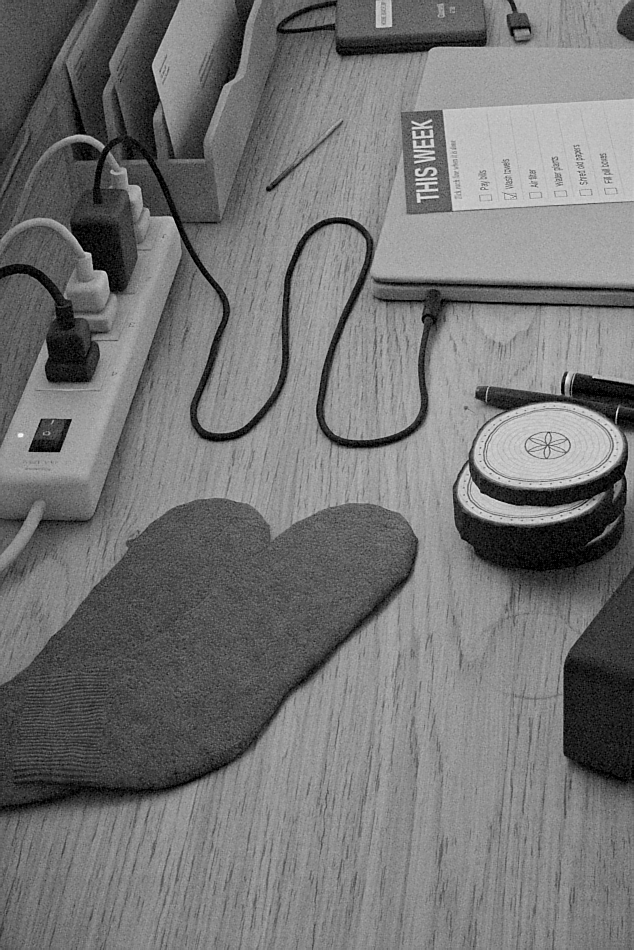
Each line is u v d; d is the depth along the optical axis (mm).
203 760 948
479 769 939
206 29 1429
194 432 1165
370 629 1021
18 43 1527
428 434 1146
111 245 1204
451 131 1386
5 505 1104
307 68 1523
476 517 1021
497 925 865
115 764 943
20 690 994
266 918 878
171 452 1152
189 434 1164
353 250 1309
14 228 1171
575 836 901
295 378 1200
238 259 1311
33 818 935
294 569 1049
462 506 1029
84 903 892
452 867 893
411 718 969
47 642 1026
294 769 948
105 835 924
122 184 1256
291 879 895
